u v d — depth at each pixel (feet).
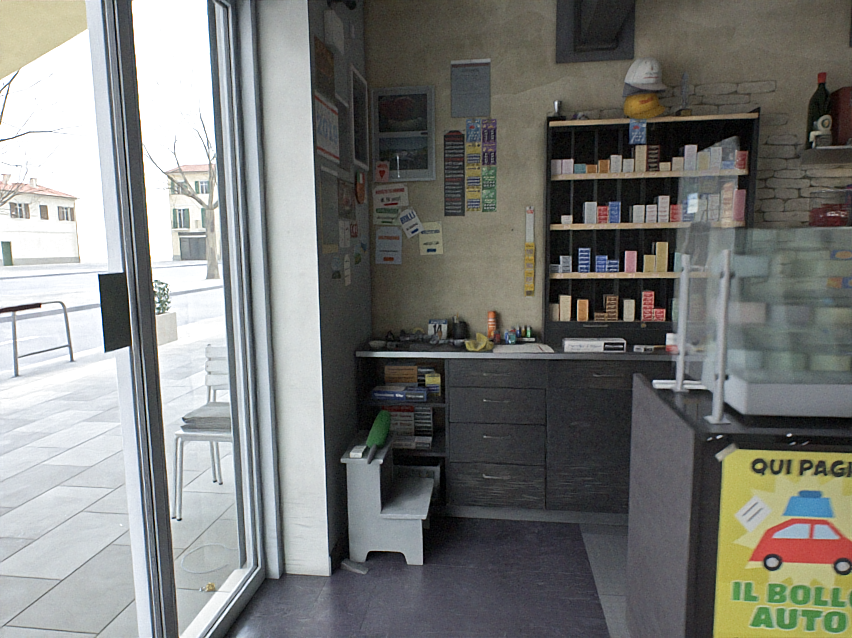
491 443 9.351
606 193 9.795
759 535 3.909
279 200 7.499
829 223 8.949
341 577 8.059
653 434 4.877
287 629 6.978
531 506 9.396
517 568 8.220
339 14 8.514
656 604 4.766
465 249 10.312
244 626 7.045
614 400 8.991
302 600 7.547
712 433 3.645
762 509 3.884
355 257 9.486
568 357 8.949
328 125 7.946
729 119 8.985
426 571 8.177
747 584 3.963
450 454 9.470
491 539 9.038
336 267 8.394
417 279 10.501
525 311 10.309
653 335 9.494
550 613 7.211
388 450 8.584
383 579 7.996
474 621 7.080
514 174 10.029
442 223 10.308
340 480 8.649
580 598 7.507
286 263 7.596
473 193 10.162
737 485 3.886
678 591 4.179
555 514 9.561
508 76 9.834
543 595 7.582
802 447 3.801
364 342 10.140
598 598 7.502
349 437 9.155
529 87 9.811
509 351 9.172
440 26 9.880
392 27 9.990
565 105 9.769
